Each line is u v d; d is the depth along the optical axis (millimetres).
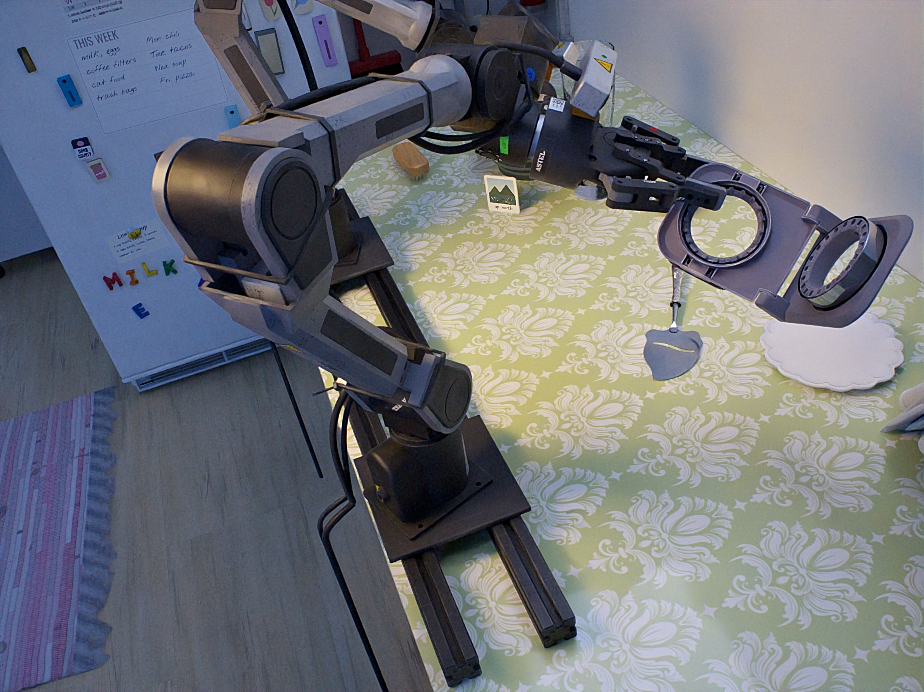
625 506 812
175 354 2174
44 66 1688
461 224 1251
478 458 838
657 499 813
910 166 957
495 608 746
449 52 684
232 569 1795
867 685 643
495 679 694
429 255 1199
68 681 1636
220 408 2207
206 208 482
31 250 2853
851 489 787
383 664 1574
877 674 649
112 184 1872
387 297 1091
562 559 776
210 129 1876
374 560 1762
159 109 1813
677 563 754
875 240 632
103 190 1873
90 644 1694
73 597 1785
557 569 768
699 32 1281
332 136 531
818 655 668
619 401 922
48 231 1883
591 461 862
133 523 1937
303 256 503
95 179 1846
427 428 736
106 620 1737
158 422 2199
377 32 2685
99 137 1805
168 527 1913
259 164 466
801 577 725
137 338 2111
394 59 2660
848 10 968
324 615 1675
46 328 2623
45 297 2768
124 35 1705
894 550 730
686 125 1391
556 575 764
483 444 851
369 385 650
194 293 2094
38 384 2404
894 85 940
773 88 1153
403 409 721
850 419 853
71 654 1674
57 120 1756
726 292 1040
